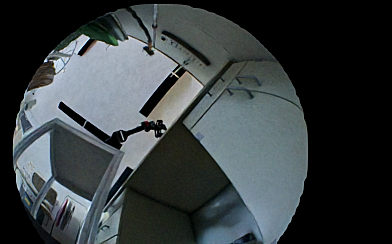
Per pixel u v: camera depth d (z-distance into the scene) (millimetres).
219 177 816
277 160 119
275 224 65
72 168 596
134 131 952
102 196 314
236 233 530
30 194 742
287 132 109
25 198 587
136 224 589
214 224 738
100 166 597
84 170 605
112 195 901
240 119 249
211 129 343
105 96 2437
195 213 975
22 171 1007
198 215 931
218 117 341
